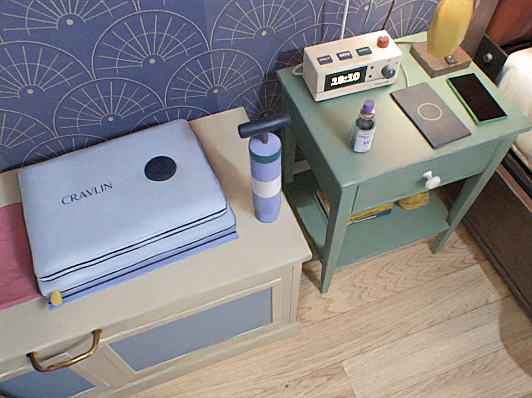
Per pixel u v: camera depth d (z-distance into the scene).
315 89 0.995
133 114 1.112
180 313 0.960
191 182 0.915
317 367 1.289
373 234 1.321
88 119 1.077
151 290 0.893
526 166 1.204
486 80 1.057
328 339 1.332
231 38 1.037
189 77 1.083
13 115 0.998
